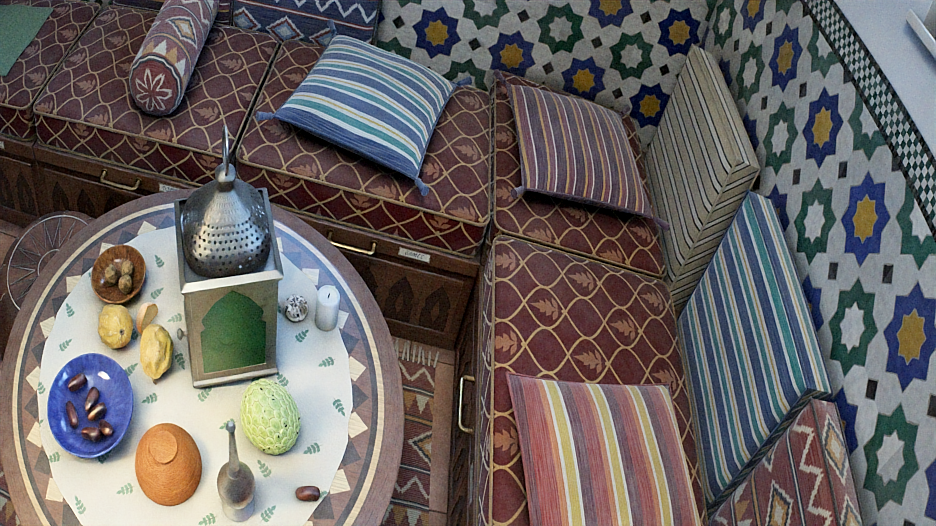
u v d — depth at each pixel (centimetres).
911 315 92.4
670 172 185.3
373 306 123.2
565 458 115.2
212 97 163.3
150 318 105.3
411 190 163.1
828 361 116.0
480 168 176.0
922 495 80.9
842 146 120.0
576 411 122.0
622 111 201.3
